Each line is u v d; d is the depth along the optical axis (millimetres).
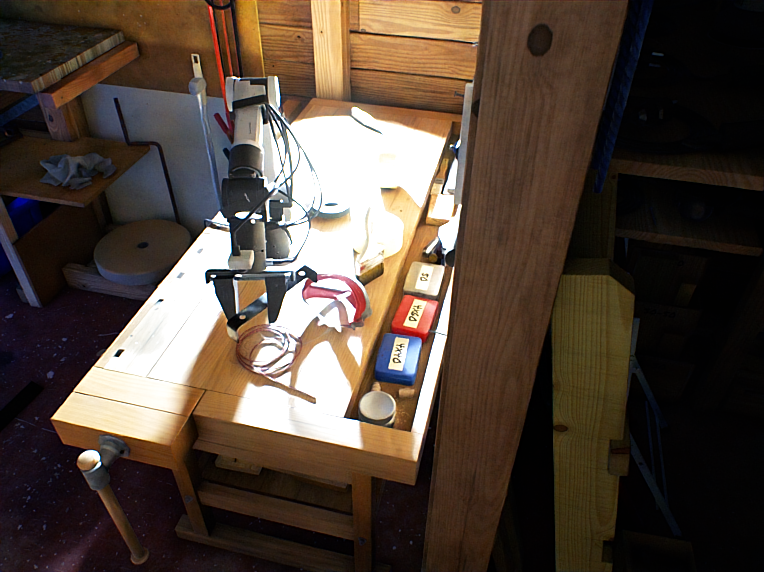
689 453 2010
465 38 2032
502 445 916
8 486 1891
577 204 642
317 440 1060
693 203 1205
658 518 1834
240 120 1088
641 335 2167
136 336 1246
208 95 2268
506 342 786
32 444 2009
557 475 980
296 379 1164
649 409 2146
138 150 2454
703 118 934
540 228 671
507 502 1506
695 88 1038
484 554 1121
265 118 1137
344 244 1494
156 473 1932
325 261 1442
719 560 1739
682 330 2112
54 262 2529
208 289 1361
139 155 2430
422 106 2213
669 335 2096
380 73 2174
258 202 1008
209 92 2259
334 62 2088
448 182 1773
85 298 2558
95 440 1096
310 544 1761
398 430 1077
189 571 1698
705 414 2132
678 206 1249
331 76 2121
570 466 958
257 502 1563
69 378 2225
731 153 862
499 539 1358
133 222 2706
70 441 1120
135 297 2547
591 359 812
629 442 894
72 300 2548
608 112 660
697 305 2087
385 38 2095
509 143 618
